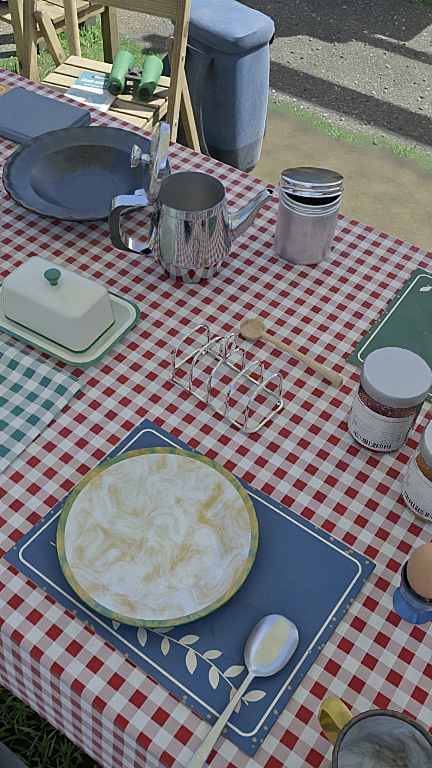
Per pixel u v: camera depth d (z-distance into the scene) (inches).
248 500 29.08
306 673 25.50
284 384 34.46
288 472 31.20
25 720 50.77
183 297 38.16
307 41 123.86
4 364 34.32
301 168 39.28
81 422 32.55
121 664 25.63
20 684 28.61
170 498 29.84
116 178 44.15
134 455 30.38
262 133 93.44
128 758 25.82
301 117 107.31
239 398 33.80
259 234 41.88
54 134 44.77
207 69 83.89
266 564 28.13
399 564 28.56
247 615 26.77
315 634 26.39
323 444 32.24
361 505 30.26
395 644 26.46
